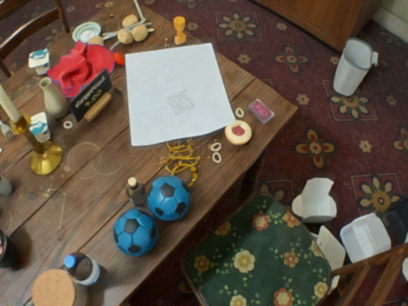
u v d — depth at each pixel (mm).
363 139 1674
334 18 1756
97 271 544
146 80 883
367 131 1700
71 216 696
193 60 922
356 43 1725
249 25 2108
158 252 662
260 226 980
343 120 1734
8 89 882
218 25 2103
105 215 699
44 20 1187
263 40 2036
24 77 903
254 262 927
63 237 666
